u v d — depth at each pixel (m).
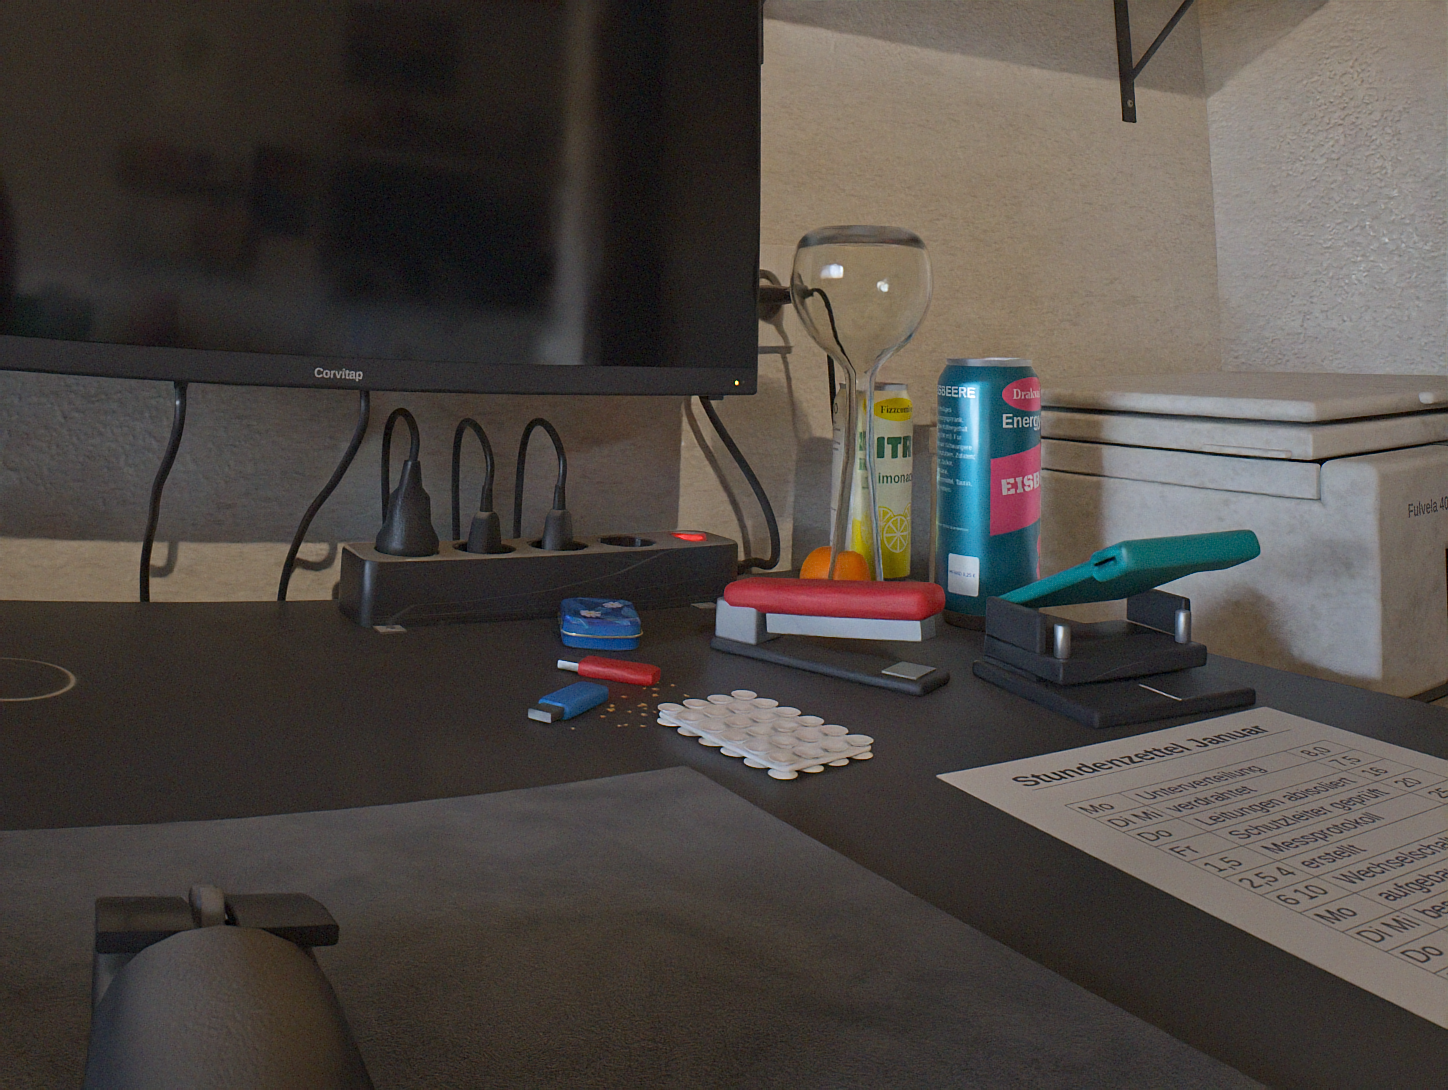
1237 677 0.548
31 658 0.537
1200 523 0.674
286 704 0.510
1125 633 0.565
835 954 0.298
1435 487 0.608
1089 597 0.571
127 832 0.357
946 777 0.435
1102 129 1.141
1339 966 0.273
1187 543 0.504
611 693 0.551
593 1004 0.273
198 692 0.515
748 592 0.627
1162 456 0.709
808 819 0.400
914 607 0.558
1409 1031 0.241
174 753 0.438
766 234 0.942
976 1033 0.255
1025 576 0.665
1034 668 0.535
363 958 0.291
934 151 1.036
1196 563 0.501
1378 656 0.558
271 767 0.433
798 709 0.528
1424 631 0.580
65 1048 0.237
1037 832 0.380
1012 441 0.684
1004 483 0.678
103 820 0.370
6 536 0.672
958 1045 0.251
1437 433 0.683
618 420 0.854
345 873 0.342
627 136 0.707
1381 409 0.659
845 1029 0.260
